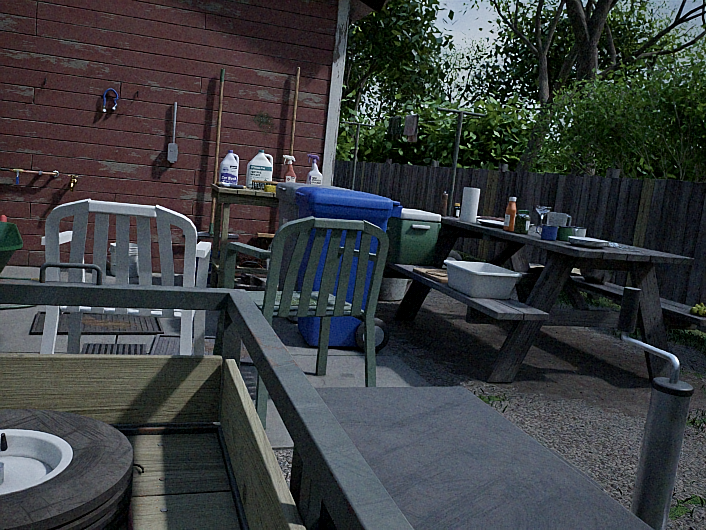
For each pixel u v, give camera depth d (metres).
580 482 0.792
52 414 1.110
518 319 3.042
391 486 0.730
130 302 1.245
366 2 5.574
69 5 4.829
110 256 5.223
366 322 2.648
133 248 4.989
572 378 3.579
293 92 5.453
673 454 1.003
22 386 1.214
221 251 4.429
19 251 5.009
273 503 0.816
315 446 0.633
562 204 6.884
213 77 5.234
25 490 0.877
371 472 0.585
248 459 1.002
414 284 4.560
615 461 2.516
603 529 0.686
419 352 3.790
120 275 2.215
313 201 3.398
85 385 1.249
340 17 5.452
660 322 3.617
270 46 5.331
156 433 1.305
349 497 0.536
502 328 4.672
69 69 4.902
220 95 5.225
